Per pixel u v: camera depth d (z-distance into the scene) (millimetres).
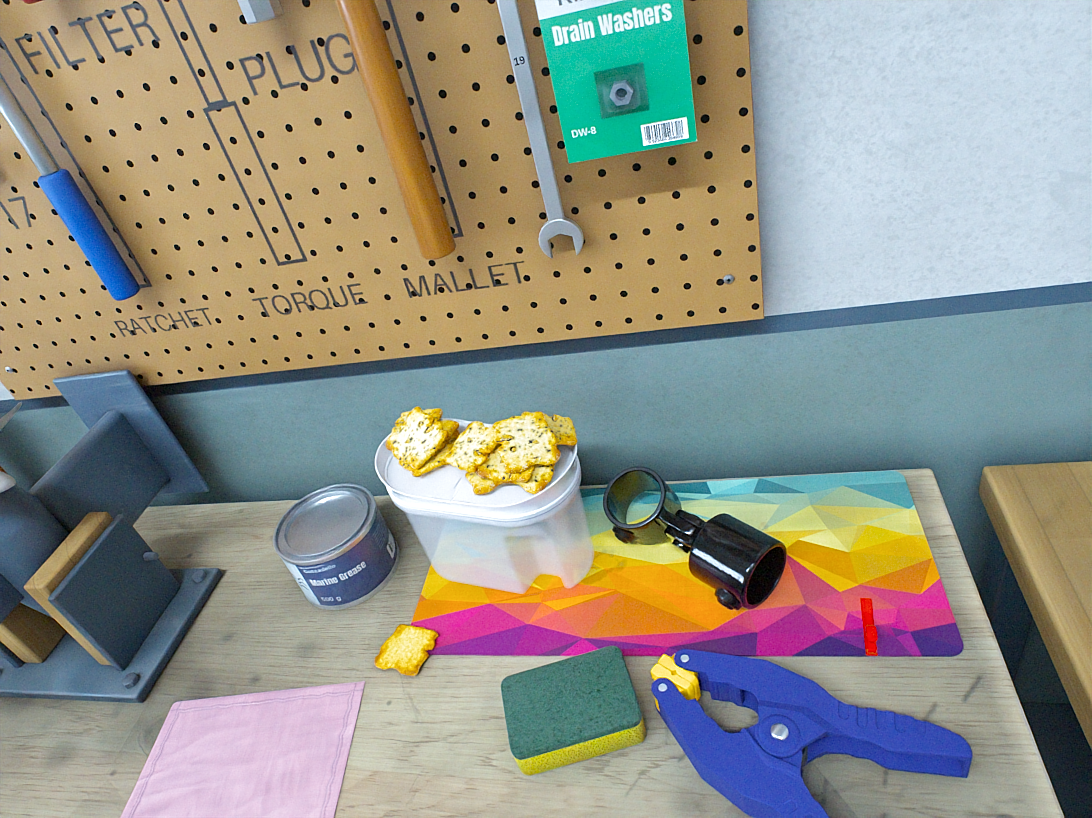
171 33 514
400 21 482
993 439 633
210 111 546
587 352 652
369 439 770
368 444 775
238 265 631
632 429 698
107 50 530
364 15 445
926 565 565
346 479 817
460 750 537
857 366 612
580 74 446
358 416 752
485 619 627
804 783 462
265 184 577
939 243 534
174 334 695
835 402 638
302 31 497
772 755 452
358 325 649
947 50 457
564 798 491
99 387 736
